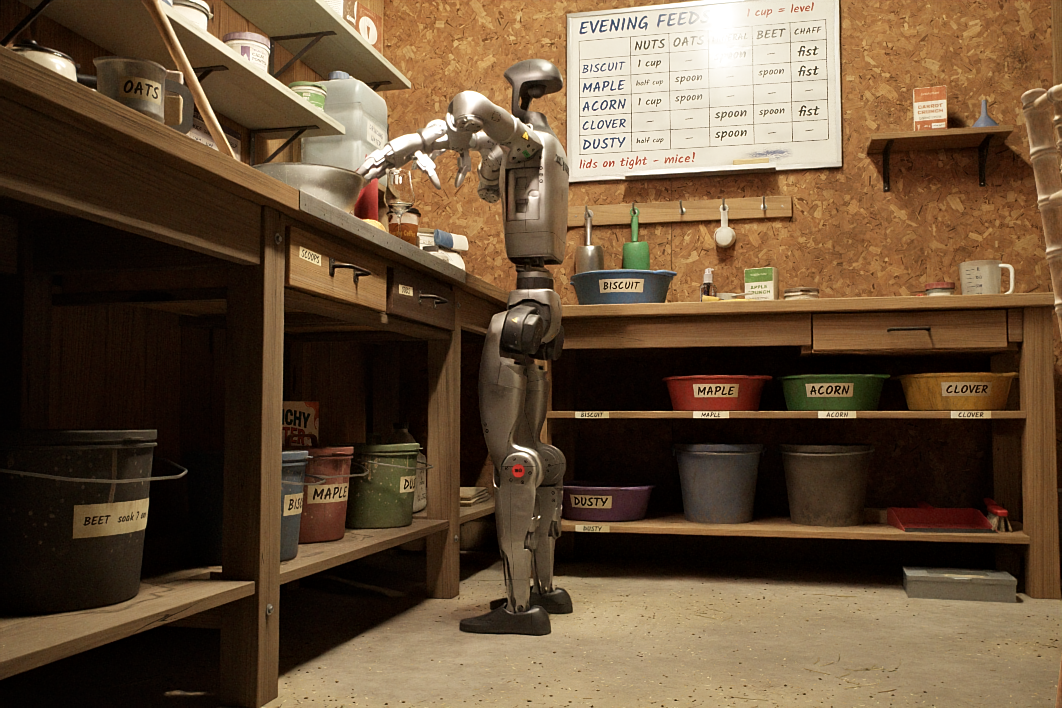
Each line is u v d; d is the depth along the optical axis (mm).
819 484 2805
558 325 2293
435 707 1586
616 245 3392
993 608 2420
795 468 2853
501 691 1679
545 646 2012
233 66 2196
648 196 3375
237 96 2400
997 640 2069
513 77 2292
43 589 1312
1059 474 3028
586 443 3378
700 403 2883
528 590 2151
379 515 2332
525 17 3515
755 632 2140
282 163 1901
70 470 1324
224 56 2135
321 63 3002
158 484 2266
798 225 3253
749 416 2752
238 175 1483
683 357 3317
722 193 3317
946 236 3143
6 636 1181
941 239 3146
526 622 2119
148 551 1938
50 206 1174
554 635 2114
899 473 3136
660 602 2496
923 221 3162
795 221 3256
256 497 1596
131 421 2171
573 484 3167
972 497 3082
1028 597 2570
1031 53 3114
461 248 3105
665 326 2828
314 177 1921
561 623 2238
